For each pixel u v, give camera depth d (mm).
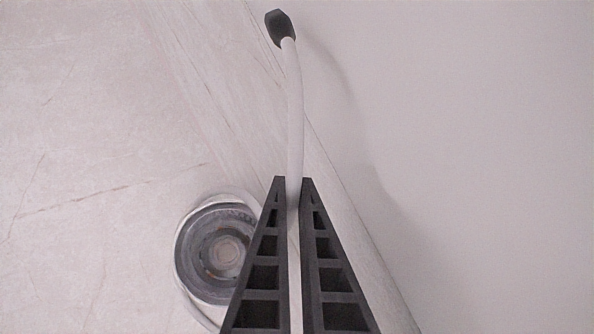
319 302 122
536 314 172
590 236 126
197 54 312
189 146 307
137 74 304
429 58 154
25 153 287
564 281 147
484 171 157
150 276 298
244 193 249
